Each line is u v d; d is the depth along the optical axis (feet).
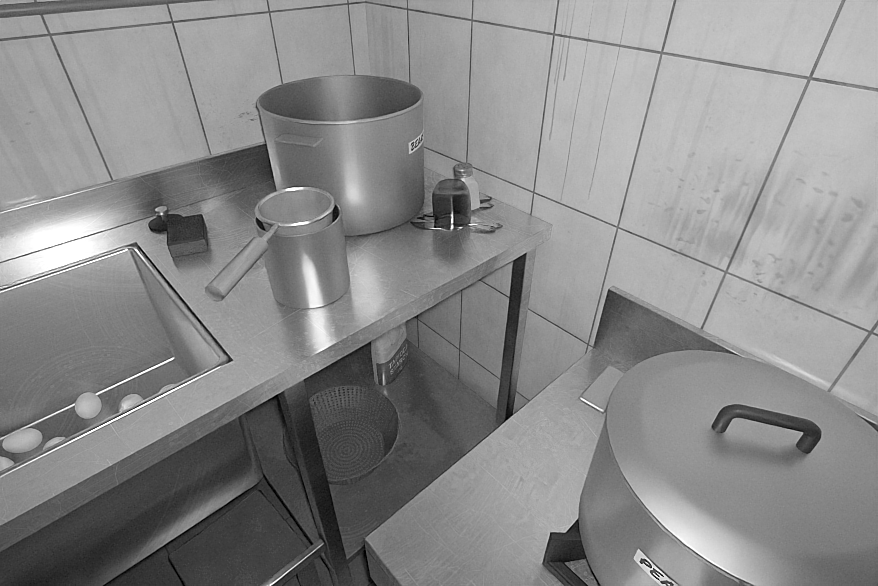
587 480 2.097
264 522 3.822
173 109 3.289
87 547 2.257
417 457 4.349
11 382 2.980
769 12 2.053
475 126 3.550
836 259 2.239
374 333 2.591
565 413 3.024
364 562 4.264
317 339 2.438
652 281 2.996
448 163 3.932
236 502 4.696
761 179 2.330
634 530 1.656
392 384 5.032
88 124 3.009
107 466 1.866
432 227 3.317
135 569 4.207
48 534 2.086
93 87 2.945
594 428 2.936
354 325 2.524
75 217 3.125
